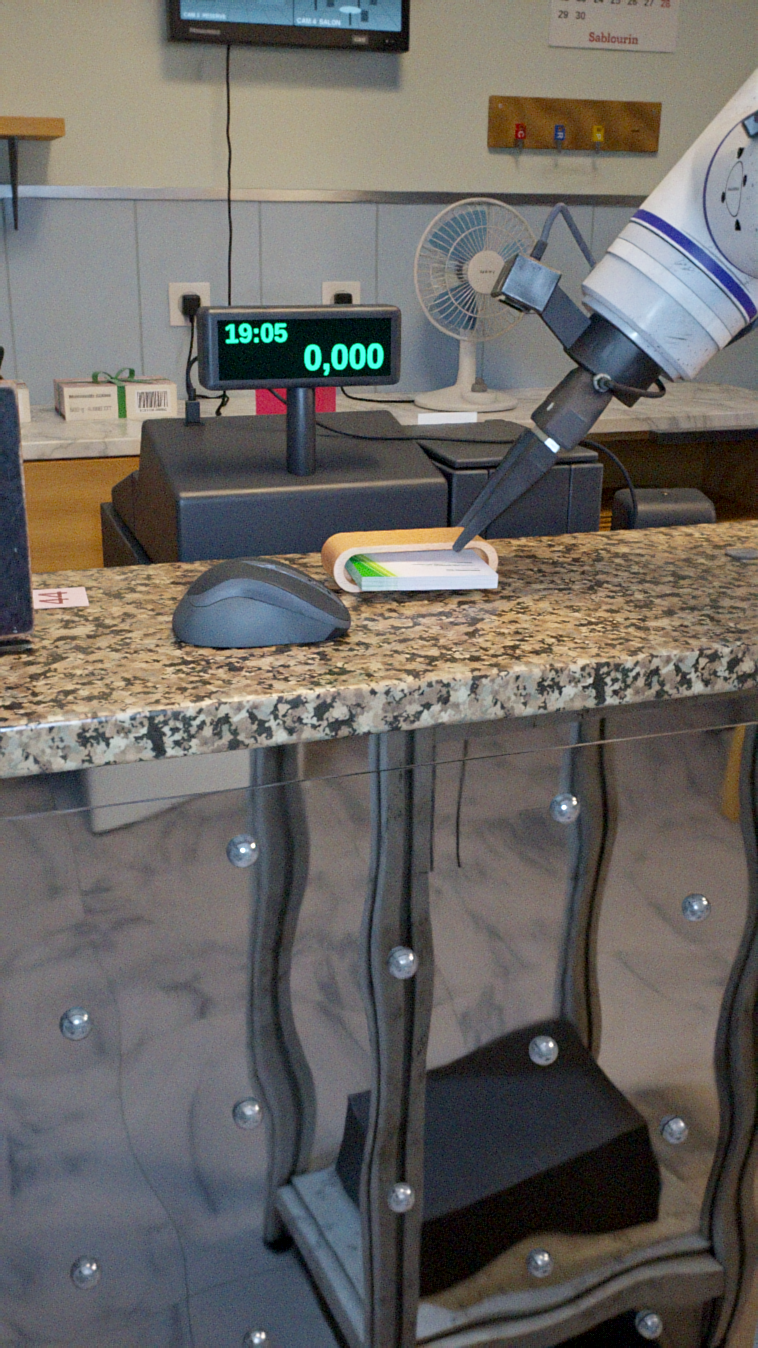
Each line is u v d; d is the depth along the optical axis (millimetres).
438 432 1130
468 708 720
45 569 2303
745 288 802
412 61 2661
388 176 2719
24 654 735
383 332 971
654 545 989
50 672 707
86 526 2303
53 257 2558
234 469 990
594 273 833
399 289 2803
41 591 851
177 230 2617
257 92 2584
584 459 1047
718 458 3111
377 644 759
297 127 2629
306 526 984
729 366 3124
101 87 2490
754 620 813
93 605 825
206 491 956
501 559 944
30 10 2411
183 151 2574
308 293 2742
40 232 2536
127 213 2577
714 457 3126
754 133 690
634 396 844
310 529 986
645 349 815
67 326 2607
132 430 2354
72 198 2532
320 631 756
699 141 811
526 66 2740
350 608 826
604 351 828
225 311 930
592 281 828
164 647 749
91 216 2557
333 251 2731
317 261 2727
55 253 2557
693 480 3178
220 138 2588
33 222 2526
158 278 2635
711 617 817
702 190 769
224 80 2557
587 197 2869
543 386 2984
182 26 2423
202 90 2550
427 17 2643
